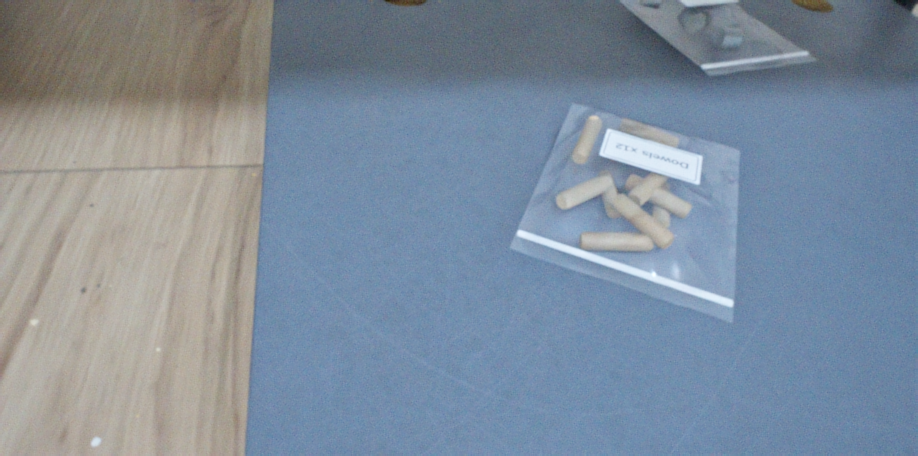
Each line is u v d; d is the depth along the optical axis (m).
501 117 0.323
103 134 0.331
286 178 0.271
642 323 0.233
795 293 0.253
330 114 0.309
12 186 0.296
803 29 0.445
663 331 0.231
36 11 0.416
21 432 0.212
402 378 0.205
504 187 0.282
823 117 0.358
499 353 0.216
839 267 0.267
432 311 0.227
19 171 0.304
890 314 0.250
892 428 0.211
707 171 0.308
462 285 0.237
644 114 0.340
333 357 0.208
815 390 0.219
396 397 0.200
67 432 0.214
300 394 0.197
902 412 0.216
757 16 0.454
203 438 0.217
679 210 0.262
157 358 0.238
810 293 0.254
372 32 0.375
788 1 0.481
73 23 0.410
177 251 0.278
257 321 0.215
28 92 0.351
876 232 0.287
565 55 0.379
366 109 0.315
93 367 0.233
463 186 0.280
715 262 0.261
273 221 0.251
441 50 0.368
